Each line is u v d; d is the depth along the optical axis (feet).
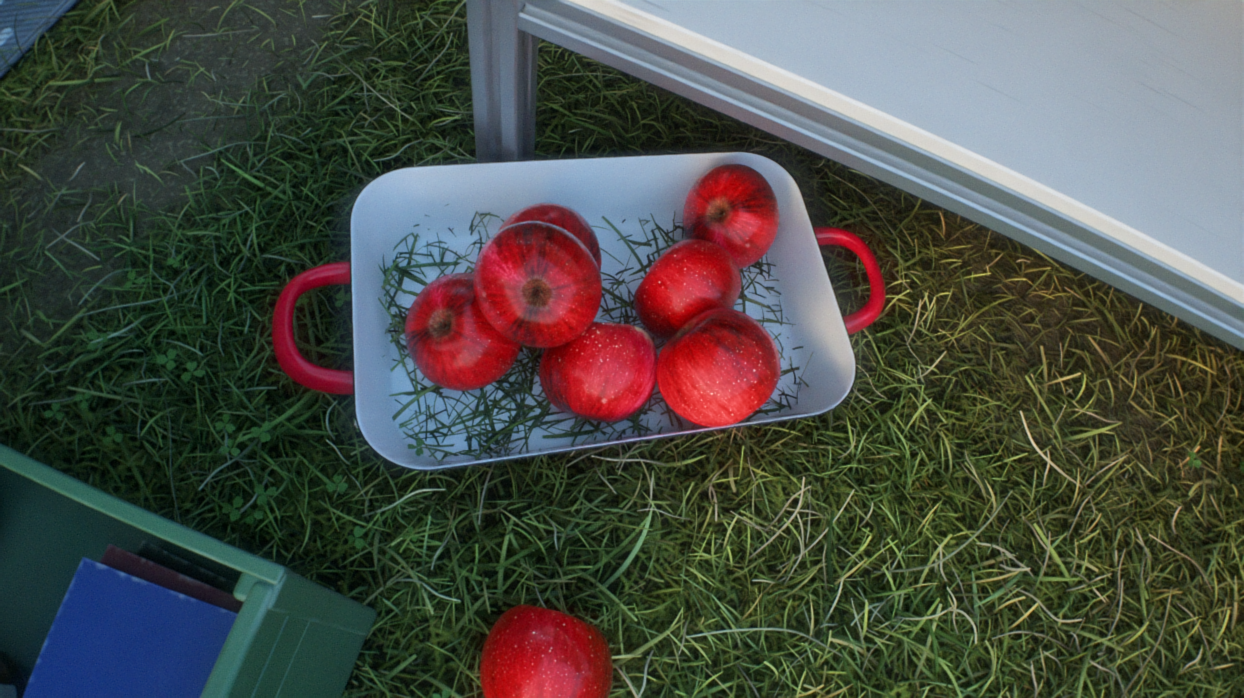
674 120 2.143
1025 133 1.293
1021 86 1.350
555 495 1.610
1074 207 1.251
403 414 1.616
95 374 1.529
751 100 1.348
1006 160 1.251
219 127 1.854
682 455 1.703
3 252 1.597
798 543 1.637
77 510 1.384
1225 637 1.746
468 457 1.592
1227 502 1.927
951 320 1.985
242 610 0.830
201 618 1.168
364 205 1.626
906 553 1.698
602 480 1.643
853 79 1.266
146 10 1.982
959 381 1.931
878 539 1.689
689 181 1.892
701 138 2.132
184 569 1.320
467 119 2.010
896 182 1.362
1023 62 1.385
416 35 2.111
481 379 1.547
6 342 1.511
